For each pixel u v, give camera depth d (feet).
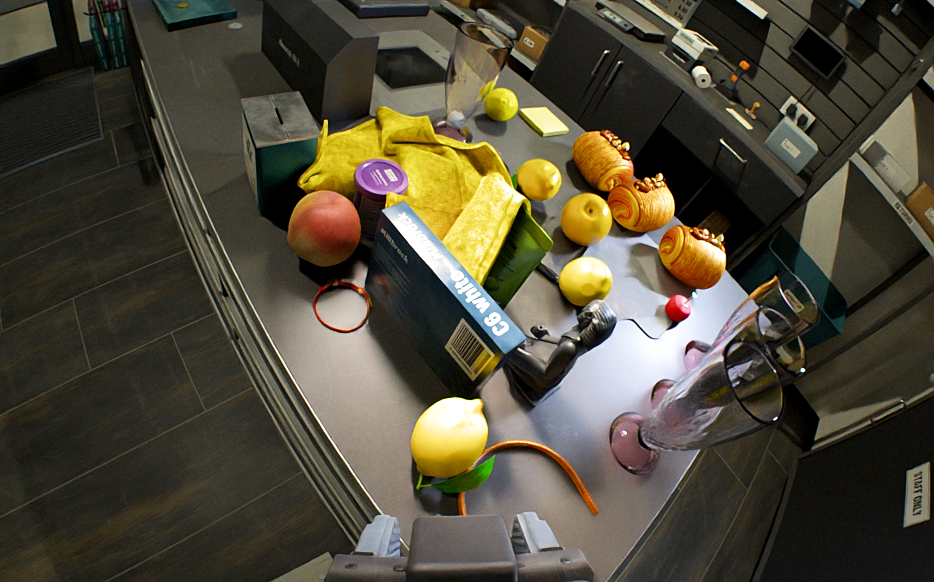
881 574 2.337
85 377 3.322
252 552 3.084
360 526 2.294
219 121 1.796
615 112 5.908
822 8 3.988
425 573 0.334
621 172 2.256
